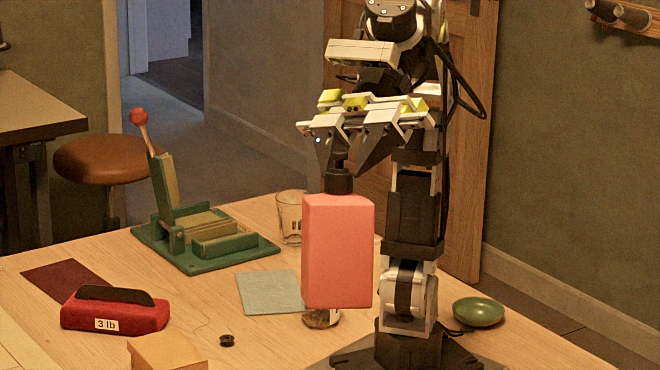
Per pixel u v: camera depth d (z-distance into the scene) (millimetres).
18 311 2065
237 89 5461
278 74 5151
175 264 2237
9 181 3721
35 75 3927
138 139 3863
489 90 3907
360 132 1484
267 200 2555
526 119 3958
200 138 5526
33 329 2006
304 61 4967
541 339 2010
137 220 4628
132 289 1997
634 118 3580
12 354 1888
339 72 4512
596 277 3838
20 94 3549
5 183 3716
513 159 4048
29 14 3851
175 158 5274
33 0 3844
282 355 1943
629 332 3748
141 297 1999
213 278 2200
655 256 3619
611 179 3703
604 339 3819
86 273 2202
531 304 4036
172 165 2236
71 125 3345
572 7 3695
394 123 1429
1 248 4050
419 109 1461
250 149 5402
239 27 5339
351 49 1459
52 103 3475
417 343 1822
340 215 1410
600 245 3796
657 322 3664
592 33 3649
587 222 3823
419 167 4261
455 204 4121
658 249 3604
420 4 1516
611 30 3567
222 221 2354
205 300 2117
